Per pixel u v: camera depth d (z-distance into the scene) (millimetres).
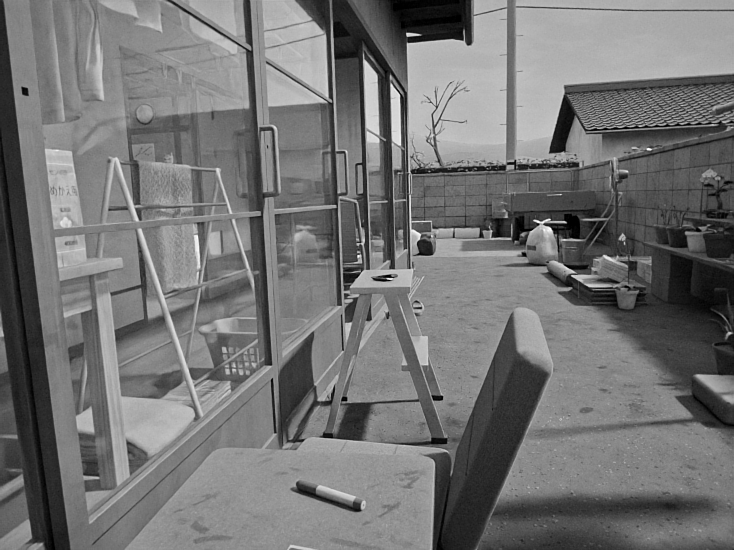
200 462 1245
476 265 6091
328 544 775
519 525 1306
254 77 1553
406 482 937
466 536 1100
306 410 2013
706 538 1227
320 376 2232
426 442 1768
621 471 1538
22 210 754
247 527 822
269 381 1672
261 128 1580
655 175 5630
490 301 4037
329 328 2377
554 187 9816
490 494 1075
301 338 1992
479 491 1078
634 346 2753
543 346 1094
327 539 786
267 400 1655
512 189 9976
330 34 2398
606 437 1754
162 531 818
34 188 764
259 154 1585
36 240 767
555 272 4959
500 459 1057
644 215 6004
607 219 6467
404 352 1726
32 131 760
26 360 793
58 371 806
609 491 1438
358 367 2579
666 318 3315
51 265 795
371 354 2785
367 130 3472
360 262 3731
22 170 744
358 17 2883
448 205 10266
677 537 1235
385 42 3829
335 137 2467
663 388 2162
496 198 10061
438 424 1747
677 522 1289
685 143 4788
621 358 2566
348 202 3527
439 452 1522
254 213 1560
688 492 1417
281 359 1754
